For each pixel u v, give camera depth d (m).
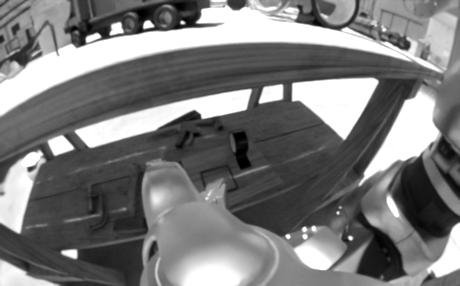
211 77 0.098
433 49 3.191
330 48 0.113
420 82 0.281
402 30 2.461
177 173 0.121
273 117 0.886
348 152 0.475
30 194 0.451
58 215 0.427
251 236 0.055
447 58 2.769
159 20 0.115
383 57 0.143
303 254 0.143
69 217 0.434
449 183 0.073
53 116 0.068
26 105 0.054
